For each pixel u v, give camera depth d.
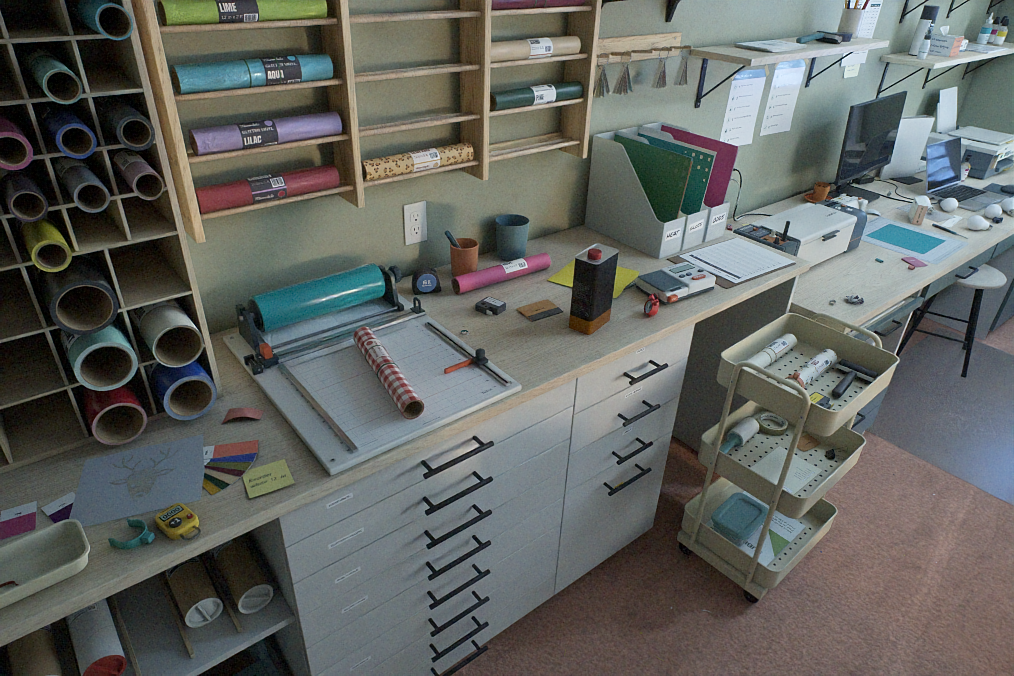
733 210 2.656
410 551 1.437
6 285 1.229
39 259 1.021
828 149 3.092
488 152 1.725
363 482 1.255
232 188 1.375
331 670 1.442
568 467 1.697
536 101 1.771
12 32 0.971
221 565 1.358
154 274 1.285
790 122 2.779
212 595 1.290
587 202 2.181
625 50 1.996
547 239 2.117
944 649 1.927
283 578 1.299
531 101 1.760
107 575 0.990
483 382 1.413
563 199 2.130
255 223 1.529
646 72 2.118
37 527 1.063
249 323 1.456
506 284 1.840
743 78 2.450
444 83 1.680
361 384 1.394
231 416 1.303
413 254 1.850
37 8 1.123
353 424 1.282
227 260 1.525
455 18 1.622
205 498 1.127
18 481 1.148
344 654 1.447
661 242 1.987
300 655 1.425
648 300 1.708
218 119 1.384
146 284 1.249
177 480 1.161
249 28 1.265
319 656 1.396
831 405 1.753
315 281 1.553
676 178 1.973
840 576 2.137
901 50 3.123
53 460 1.194
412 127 1.572
